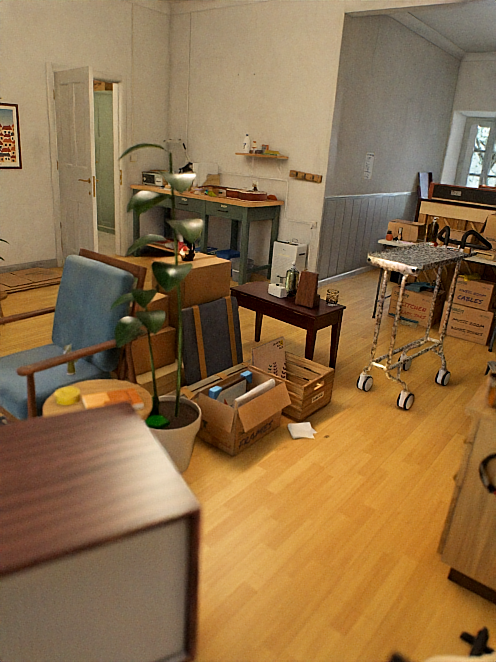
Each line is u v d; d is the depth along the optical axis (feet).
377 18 16.388
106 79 17.703
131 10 17.708
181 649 3.590
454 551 5.668
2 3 14.342
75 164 16.079
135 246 6.303
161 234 21.915
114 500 3.078
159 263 6.262
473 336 13.678
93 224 15.847
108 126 23.261
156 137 20.223
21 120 15.793
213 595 5.439
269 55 16.760
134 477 3.304
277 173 17.700
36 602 2.781
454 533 5.615
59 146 16.814
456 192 14.473
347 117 16.607
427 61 20.405
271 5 16.254
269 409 8.174
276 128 17.281
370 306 16.287
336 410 9.587
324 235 17.473
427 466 8.028
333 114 15.817
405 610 5.406
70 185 16.683
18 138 15.806
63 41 16.113
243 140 18.297
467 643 5.053
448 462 8.171
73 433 3.736
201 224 6.044
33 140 16.289
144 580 3.155
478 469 5.259
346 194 18.010
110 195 24.376
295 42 16.038
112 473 3.325
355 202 18.634
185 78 19.350
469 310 13.575
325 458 8.061
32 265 17.465
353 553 6.161
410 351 12.763
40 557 2.611
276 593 5.521
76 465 3.376
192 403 7.672
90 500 3.060
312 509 6.885
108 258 7.947
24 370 6.147
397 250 9.855
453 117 24.220
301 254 17.093
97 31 16.934
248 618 5.195
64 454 3.482
